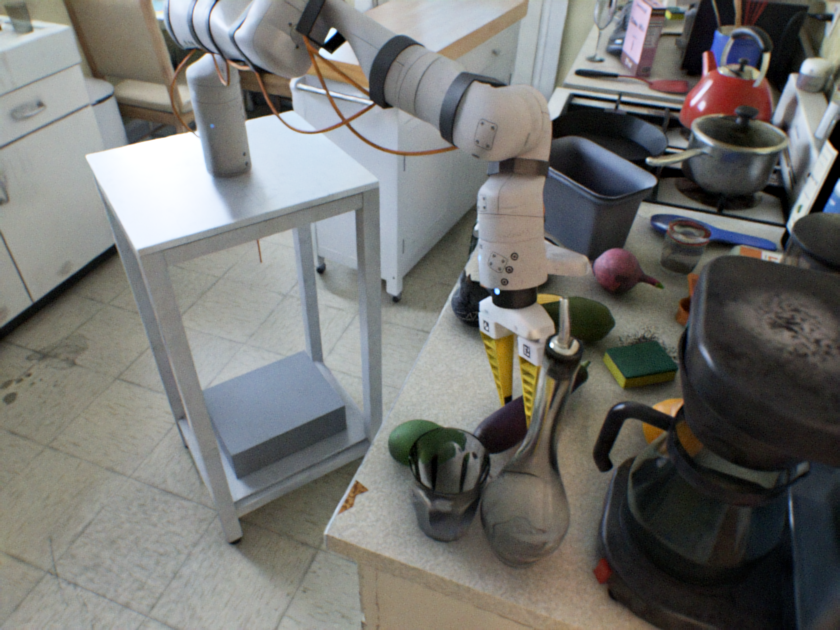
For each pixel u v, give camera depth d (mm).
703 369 446
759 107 1400
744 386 417
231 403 1691
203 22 890
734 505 521
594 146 1112
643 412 577
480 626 671
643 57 1758
